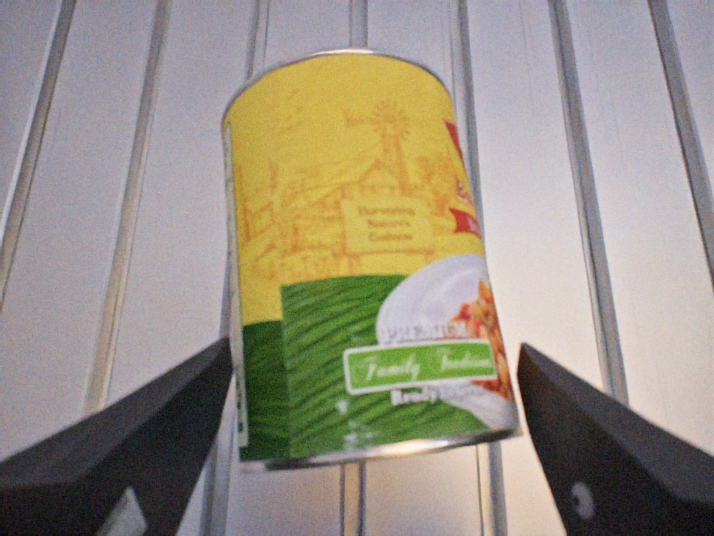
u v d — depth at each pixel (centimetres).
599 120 26.2
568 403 9.6
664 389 21.8
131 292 23.6
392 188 11.8
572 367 22.2
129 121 26.7
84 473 7.3
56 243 24.5
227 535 20.3
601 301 24.0
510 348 22.5
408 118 12.7
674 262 23.7
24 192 26.4
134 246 24.4
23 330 23.1
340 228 11.4
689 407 21.6
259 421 11.3
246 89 13.7
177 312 23.3
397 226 11.5
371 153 12.0
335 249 11.3
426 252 11.5
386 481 20.8
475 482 20.8
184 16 28.9
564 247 24.0
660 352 22.3
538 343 22.5
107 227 24.7
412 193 12.0
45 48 28.3
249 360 11.9
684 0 28.7
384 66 13.0
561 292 23.3
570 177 25.2
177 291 23.6
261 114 13.0
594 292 24.5
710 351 22.3
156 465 9.2
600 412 9.0
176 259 24.1
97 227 24.7
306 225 11.6
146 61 28.0
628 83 26.9
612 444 8.3
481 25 28.3
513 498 20.5
